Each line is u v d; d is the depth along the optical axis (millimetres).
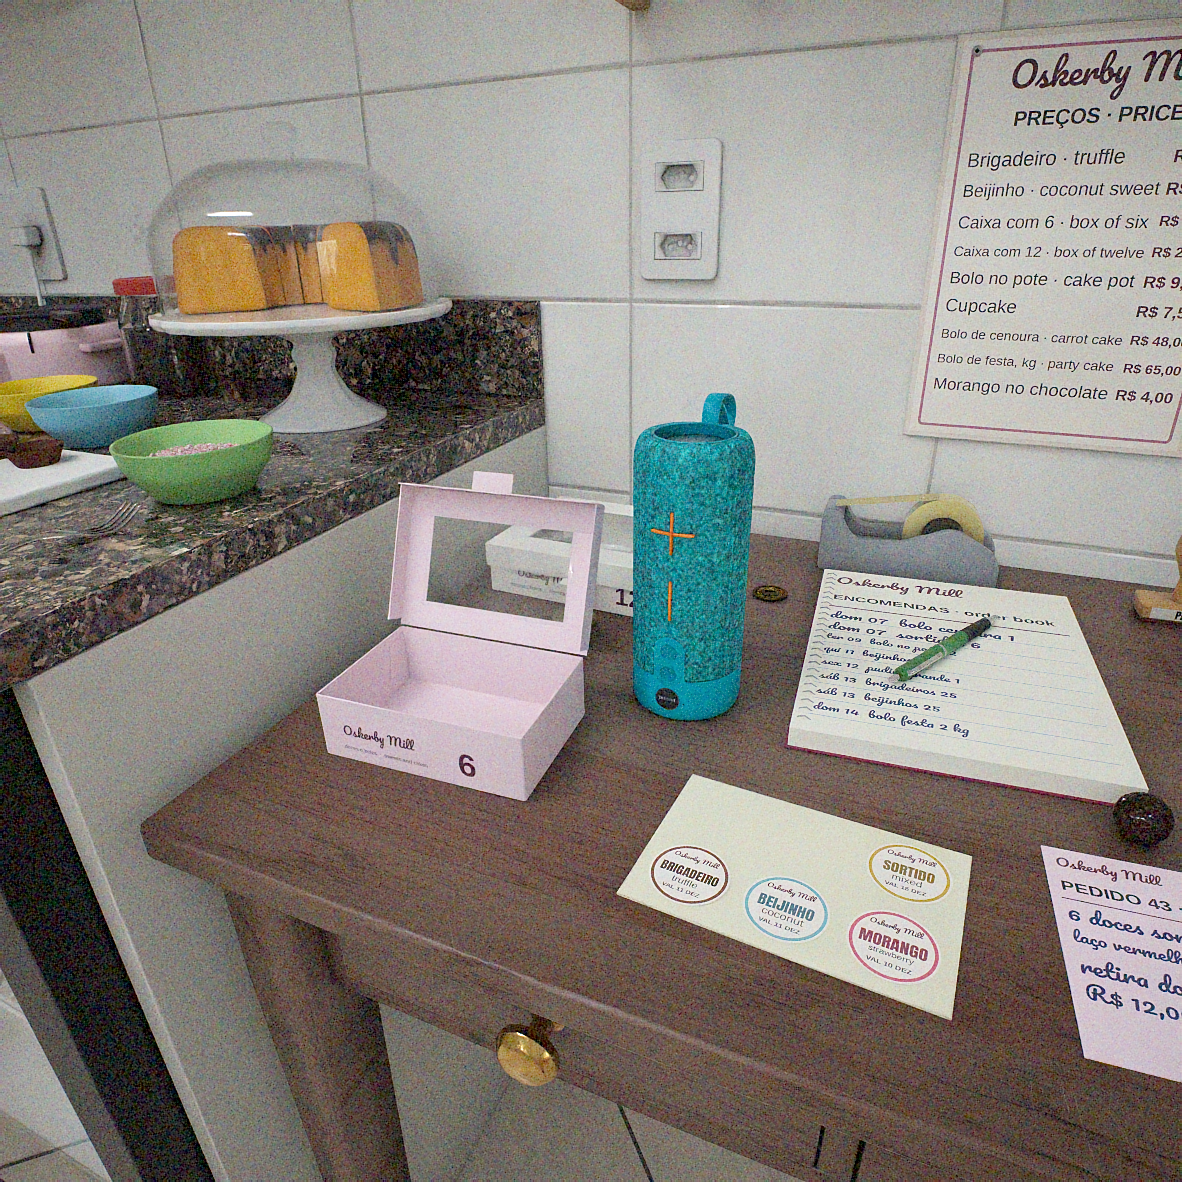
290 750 483
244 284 709
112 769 440
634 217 740
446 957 349
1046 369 649
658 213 722
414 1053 812
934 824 413
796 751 472
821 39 624
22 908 426
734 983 329
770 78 650
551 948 347
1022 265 627
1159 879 373
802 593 672
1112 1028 304
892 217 655
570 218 765
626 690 538
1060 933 346
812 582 692
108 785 439
